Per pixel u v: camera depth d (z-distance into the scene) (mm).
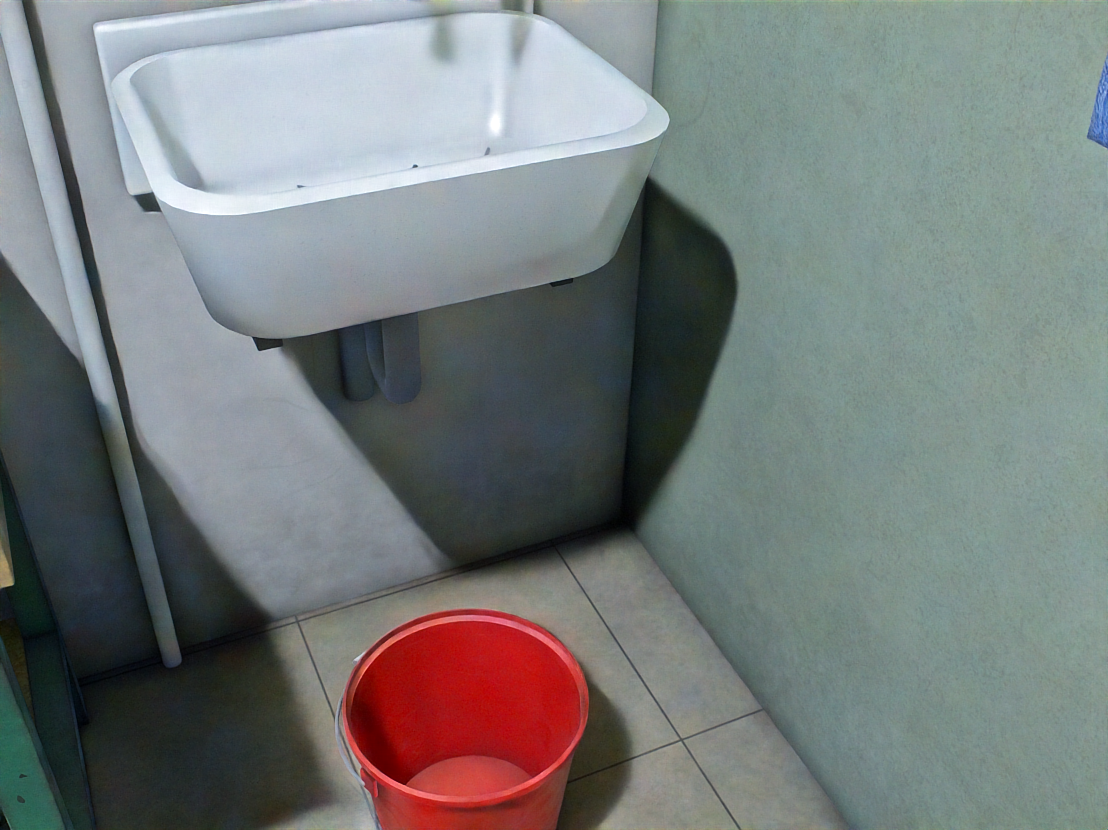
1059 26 885
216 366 1436
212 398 1459
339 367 1512
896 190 1102
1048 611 1049
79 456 1426
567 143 1030
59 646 1434
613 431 1784
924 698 1255
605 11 1388
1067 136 904
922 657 1240
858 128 1131
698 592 1707
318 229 969
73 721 1349
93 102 1203
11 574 810
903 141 1077
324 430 1558
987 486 1084
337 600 1740
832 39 1134
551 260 1108
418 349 1281
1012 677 1115
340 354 1500
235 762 1520
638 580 1796
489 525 1786
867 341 1198
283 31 1222
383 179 969
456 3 1283
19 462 1396
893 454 1203
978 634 1146
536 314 1598
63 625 1557
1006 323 1012
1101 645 999
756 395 1425
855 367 1228
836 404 1275
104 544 1512
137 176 1242
